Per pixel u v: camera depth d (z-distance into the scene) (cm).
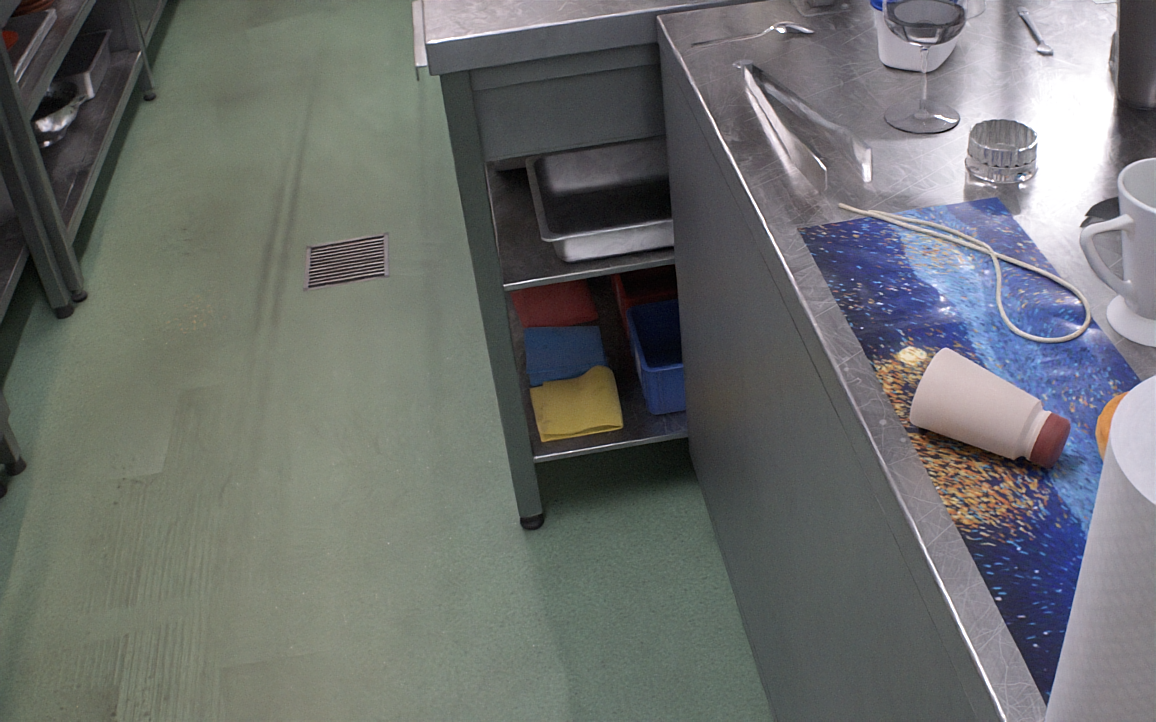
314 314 273.4
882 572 95.4
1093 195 119.1
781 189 124.1
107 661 195.1
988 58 145.6
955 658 79.5
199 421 245.7
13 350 271.4
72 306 284.4
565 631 196.0
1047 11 156.3
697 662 188.9
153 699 188.3
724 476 170.7
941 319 104.3
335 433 239.8
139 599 206.4
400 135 340.5
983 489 88.0
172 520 222.4
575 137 179.2
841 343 103.3
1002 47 148.0
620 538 211.9
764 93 136.8
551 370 222.2
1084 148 126.7
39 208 270.0
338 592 205.8
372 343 262.9
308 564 211.5
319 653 195.0
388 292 278.1
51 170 306.8
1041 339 100.8
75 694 189.3
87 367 263.7
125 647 197.5
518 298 241.8
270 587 207.5
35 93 268.6
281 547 215.3
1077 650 63.7
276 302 278.5
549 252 192.7
